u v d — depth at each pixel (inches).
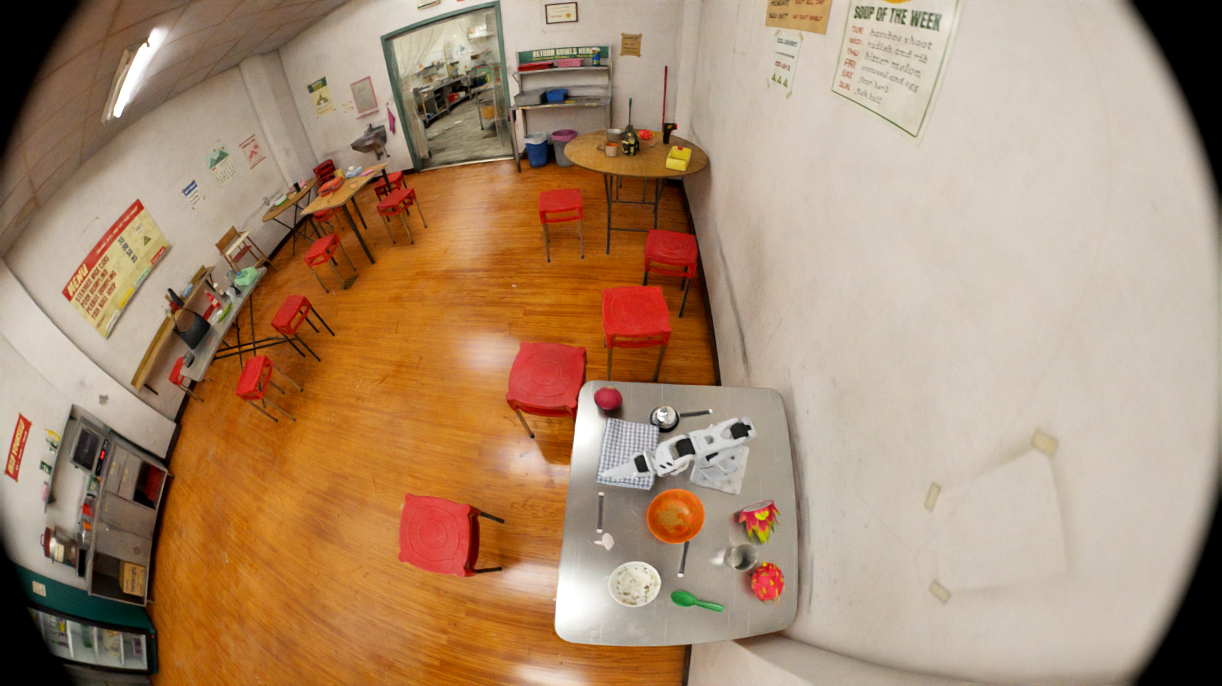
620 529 29.98
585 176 129.55
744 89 46.64
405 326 82.67
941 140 10.79
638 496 32.02
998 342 9.03
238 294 54.00
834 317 28.92
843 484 23.85
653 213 111.81
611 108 121.79
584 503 31.60
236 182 74.41
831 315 29.51
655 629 23.42
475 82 294.53
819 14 17.71
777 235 42.56
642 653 40.03
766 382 46.00
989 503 7.69
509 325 82.38
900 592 11.98
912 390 16.93
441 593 45.23
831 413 28.25
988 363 9.79
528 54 98.23
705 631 22.87
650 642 22.55
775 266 43.86
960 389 12.06
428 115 211.42
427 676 33.19
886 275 20.28
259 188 91.20
